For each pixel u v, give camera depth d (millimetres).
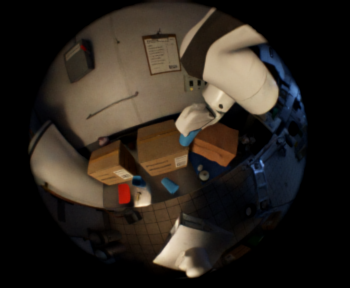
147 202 423
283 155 821
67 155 335
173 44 320
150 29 211
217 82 83
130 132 751
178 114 790
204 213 855
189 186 465
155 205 1054
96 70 307
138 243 557
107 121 617
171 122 559
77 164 423
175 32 255
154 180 524
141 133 523
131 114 658
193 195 1091
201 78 93
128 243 527
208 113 208
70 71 150
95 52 202
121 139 753
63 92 240
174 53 373
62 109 316
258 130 1050
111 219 827
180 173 535
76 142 595
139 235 677
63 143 322
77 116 450
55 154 211
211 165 531
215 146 452
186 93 660
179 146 419
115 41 209
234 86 71
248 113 1127
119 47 259
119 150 447
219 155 494
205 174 451
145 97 596
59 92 208
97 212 705
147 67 435
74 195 292
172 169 536
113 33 148
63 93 245
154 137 473
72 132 505
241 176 1075
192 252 148
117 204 408
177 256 152
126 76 436
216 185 1115
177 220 770
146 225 816
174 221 847
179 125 222
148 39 262
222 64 51
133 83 490
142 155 411
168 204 1050
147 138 481
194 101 736
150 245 547
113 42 209
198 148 579
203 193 1080
